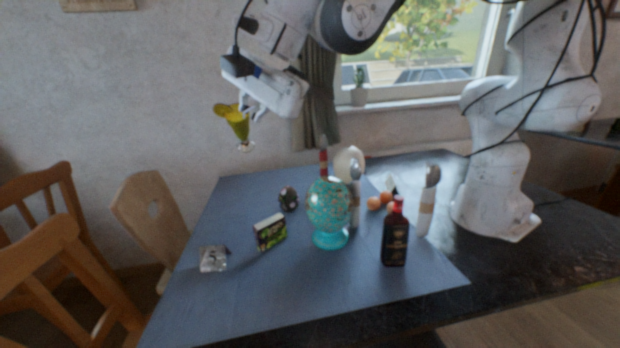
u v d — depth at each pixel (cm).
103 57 100.1
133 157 119.0
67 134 109.3
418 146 136.7
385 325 38.5
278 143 130.3
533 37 41.6
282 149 132.2
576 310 107.4
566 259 48.4
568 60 39.5
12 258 44.6
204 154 125.1
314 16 39.2
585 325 101.1
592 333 98.0
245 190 89.2
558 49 39.9
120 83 105.0
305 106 117.5
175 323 41.2
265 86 42.8
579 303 110.4
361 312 40.8
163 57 104.1
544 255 49.8
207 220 71.5
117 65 102.1
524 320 105.0
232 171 132.0
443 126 145.7
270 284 47.6
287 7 36.2
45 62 97.1
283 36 37.8
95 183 120.7
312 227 64.6
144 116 112.3
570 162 180.3
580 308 108.1
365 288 45.2
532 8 41.2
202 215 74.4
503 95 46.8
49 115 104.9
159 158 121.6
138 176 84.2
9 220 120.2
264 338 37.9
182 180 128.7
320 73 113.8
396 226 44.9
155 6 96.4
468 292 43.0
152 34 100.0
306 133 125.1
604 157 185.2
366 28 31.8
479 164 54.3
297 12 36.8
